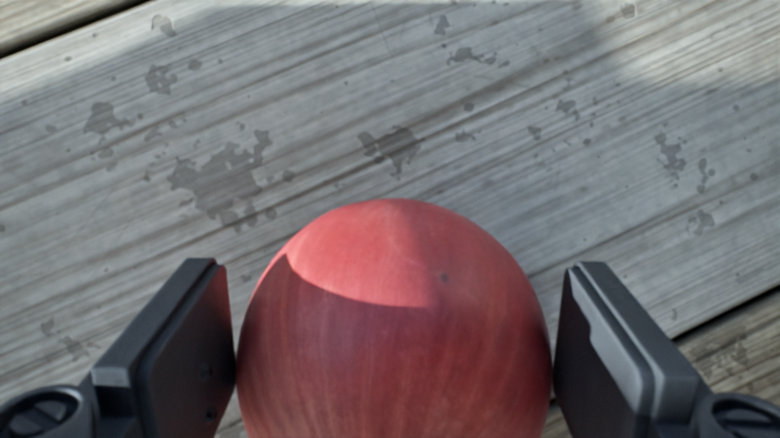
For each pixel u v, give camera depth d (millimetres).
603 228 175
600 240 174
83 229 165
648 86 180
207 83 171
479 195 173
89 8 171
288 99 172
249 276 166
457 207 172
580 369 103
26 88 167
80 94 168
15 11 169
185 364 92
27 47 173
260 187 169
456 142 174
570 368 109
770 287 178
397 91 175
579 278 106
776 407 73
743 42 184
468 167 174
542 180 175
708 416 72
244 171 169
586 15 181
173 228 166
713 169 179
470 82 177
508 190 174
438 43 177
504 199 174
